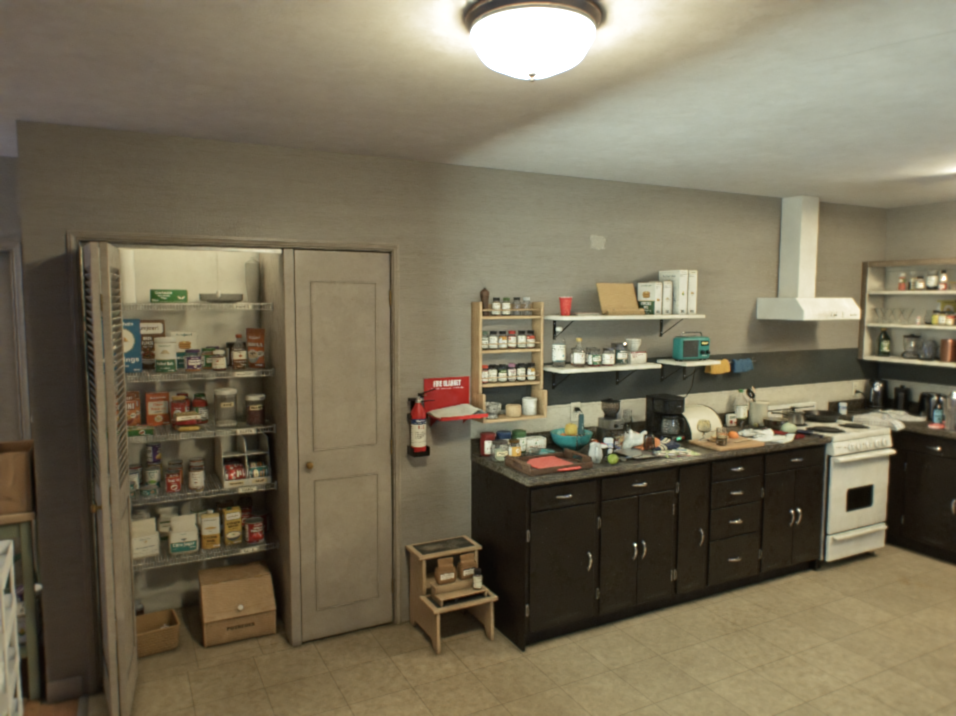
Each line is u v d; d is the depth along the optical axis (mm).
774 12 1745
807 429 4651
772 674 3286
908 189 4551
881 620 3841
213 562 4050
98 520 2993
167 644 3482
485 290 3803
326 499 3554
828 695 3113
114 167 2992
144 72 2222
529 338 3958
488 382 3912
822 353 5282
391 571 3757
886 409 5408
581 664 3372
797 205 4823
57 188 2901
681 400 4214
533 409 3961
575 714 2966
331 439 3541
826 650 3512
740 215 4761
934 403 4964
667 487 3820
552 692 3131
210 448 3991
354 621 3680
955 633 3694
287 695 3103
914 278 5187
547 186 4019
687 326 4615
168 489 3565
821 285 5213
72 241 2929
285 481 3520
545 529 3459
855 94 2442
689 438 4292
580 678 3247
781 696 3104
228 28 1857
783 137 3095
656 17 1778
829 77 2256
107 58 2093
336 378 3528
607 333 4309
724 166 3776
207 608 3547
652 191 4384
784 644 3572
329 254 3460
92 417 2977
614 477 3640
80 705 3020
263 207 3293
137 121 2841
